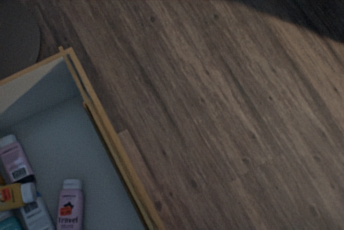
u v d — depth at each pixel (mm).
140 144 1356
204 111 1387
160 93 1409
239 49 1455
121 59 1451
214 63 1440
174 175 1323
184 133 1365
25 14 1488
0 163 788
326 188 1302
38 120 813
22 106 770
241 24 1486
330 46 1453
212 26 1485
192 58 1448
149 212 619
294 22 1485
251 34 1473
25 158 764
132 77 1429
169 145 1353
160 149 1350
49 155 791
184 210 1289
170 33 1479
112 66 1443
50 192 769
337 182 1307
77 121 811
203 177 1319
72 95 826
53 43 1475
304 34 1469
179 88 1414
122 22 1496
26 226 751
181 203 1296
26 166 756
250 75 1424
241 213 1283
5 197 709
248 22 1488
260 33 1473
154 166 1333
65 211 728
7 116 773
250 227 1270
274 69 1430
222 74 1427
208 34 1475
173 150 1348
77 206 731
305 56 1443
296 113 1380
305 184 1307
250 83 1415
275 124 1369
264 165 1328
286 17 1492
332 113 1378
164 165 1333
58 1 1528
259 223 1273
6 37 1453
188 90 1411
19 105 762
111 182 773
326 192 1298
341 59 1437
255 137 1357
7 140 774
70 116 814
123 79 1428
